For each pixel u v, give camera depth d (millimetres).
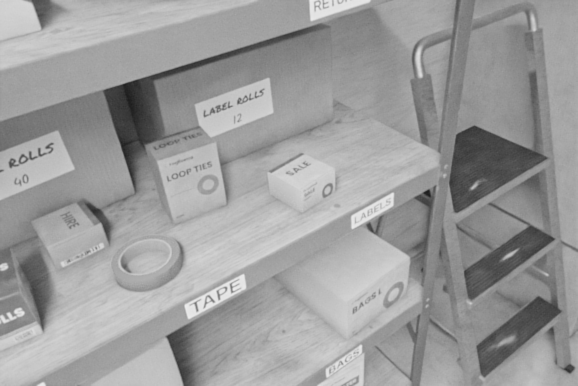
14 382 647
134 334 709
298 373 1070
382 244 1193
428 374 1639
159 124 927
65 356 674
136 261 813
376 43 1444
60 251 792
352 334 1134
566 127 1408
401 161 996
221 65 915
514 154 1371
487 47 1504
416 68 1072
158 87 865
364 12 1365
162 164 809
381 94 1557
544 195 1409
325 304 1136
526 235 1454
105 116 855
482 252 1868
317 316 1188
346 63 1411
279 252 814
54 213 842
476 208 1227
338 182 952
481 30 1497
